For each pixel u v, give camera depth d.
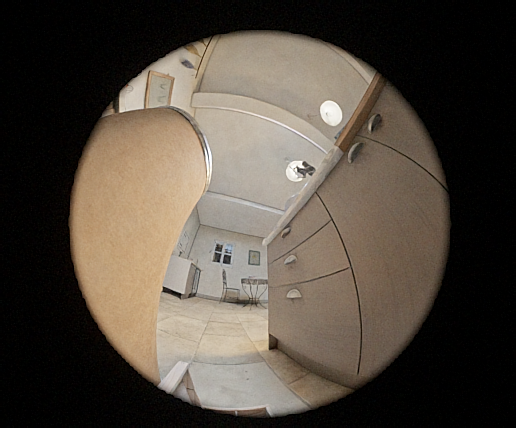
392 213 0.096
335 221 0.283
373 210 0.151
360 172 0.186
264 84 0.571
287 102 0.822
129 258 0.063
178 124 0.132
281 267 0.555
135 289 0.058
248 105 0.821
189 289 1.562
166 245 0.180
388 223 0.106
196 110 0.802
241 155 1.682
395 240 0.083
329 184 0.325
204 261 2.794
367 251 0.153
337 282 0.212
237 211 2.981
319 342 0.143
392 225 0.095
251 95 0.744
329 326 0.156
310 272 0.337
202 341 0.307
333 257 0.259
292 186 2.259
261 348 0.341
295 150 1.558
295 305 0.339
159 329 0.203
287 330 0.300
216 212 3.005
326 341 0.127
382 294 0.074
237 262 3.211
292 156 1.668
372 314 0.070
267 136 1.377
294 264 0.450
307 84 0.459
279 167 1.890
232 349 0.302
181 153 0.171
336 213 0.283
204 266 2.700
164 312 0.465
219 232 3.633
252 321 0.933
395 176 0.076
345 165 0.243
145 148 0.072
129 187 0.062
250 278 1.943
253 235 4.091
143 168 0.081
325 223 0.327
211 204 2.726
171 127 0.114
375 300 0.083
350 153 0.196
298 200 0.474
